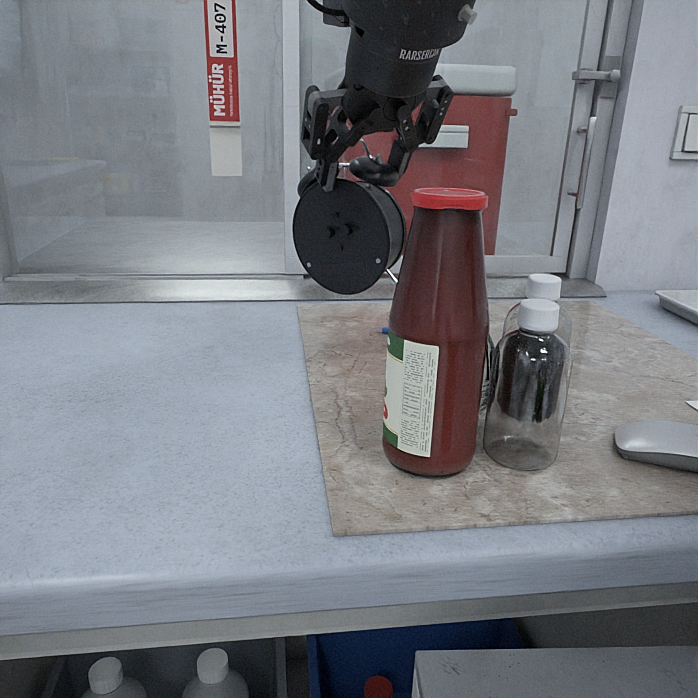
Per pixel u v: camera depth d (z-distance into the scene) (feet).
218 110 1.401
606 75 3.060
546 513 1.433
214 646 3.300
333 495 1.479
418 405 1.467
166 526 1.369
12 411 1.869
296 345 2.472
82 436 1.737
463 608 1.546
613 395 2.069
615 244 3.336
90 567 1.240
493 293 3.213
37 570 1.228
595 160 3.255
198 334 2.564
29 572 1.222
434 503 1.459
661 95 3.079
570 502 1.478
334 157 1.805
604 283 3.412
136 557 1.272
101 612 1.233
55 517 1.389
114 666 2.831
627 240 3.337
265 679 3.420
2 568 1.231
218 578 1.247
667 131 3.149
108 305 2.912
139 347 2.404
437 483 1.539
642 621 2.383
